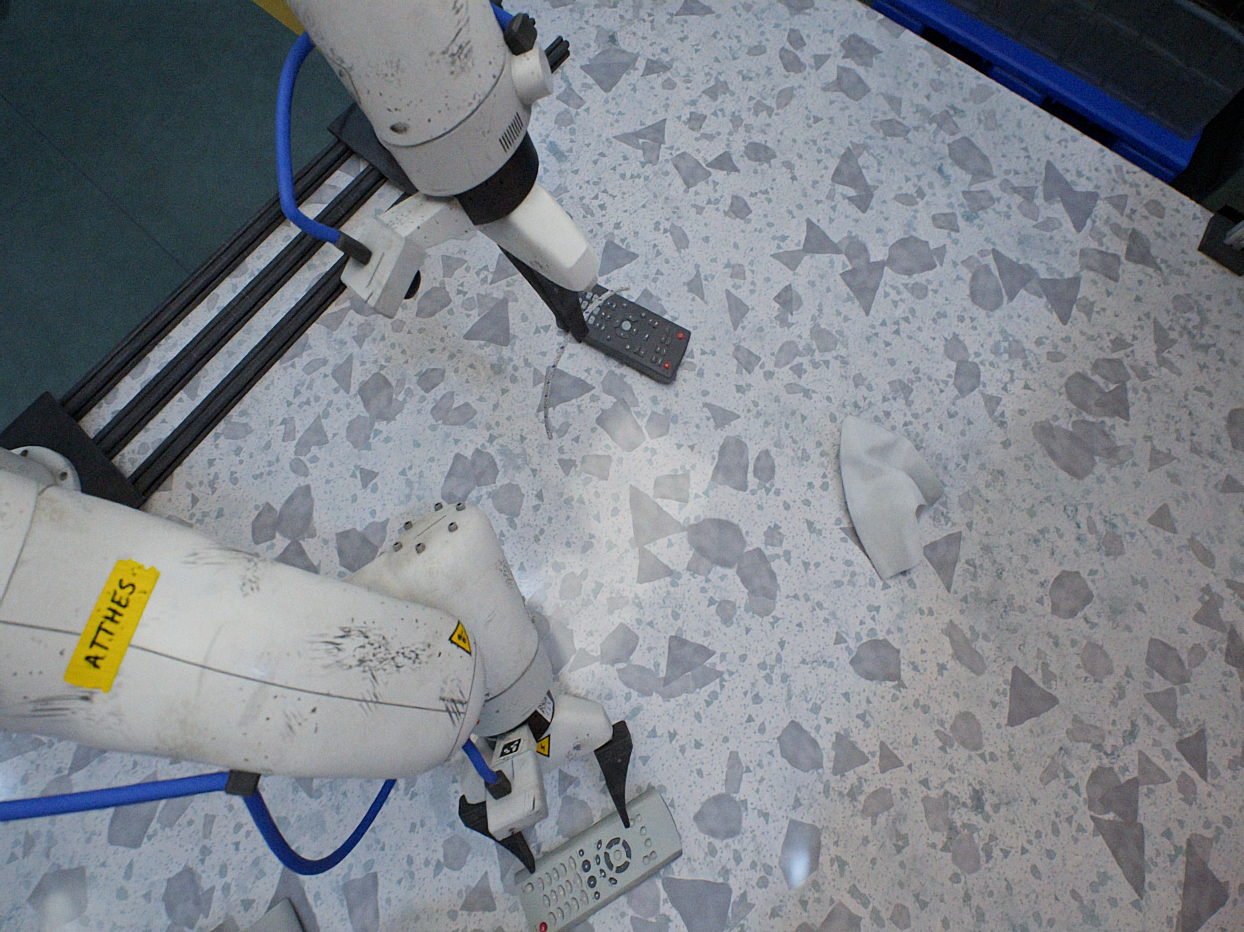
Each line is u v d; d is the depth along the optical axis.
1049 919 0.528
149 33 1.892
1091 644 0.601
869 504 0.616
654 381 0.686
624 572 0.619
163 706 0.224
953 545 0.631
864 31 0.864
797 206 0.765
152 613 0.227
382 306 0.298
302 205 0.756
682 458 0.657
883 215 0.762
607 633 0.600
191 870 0.532
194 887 0.528
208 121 1.782
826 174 0.781
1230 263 0.737
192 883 0.529
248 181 1.714
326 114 1.794
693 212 0.759
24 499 0.216
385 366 0.688
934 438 0.668
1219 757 0.570
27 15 1.918
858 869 0.538
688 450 0.660
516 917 0.524
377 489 0.643
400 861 0.536
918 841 0.546
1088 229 0.761
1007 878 0.537
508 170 0.301
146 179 1.713
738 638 0.600
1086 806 0.556
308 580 0.257
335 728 0.250
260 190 1.704
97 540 0.227
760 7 0.877
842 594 0.614
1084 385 0.691
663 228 0.751
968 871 0.539
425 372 0.686
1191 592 0.619
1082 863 0.541
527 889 0.511
